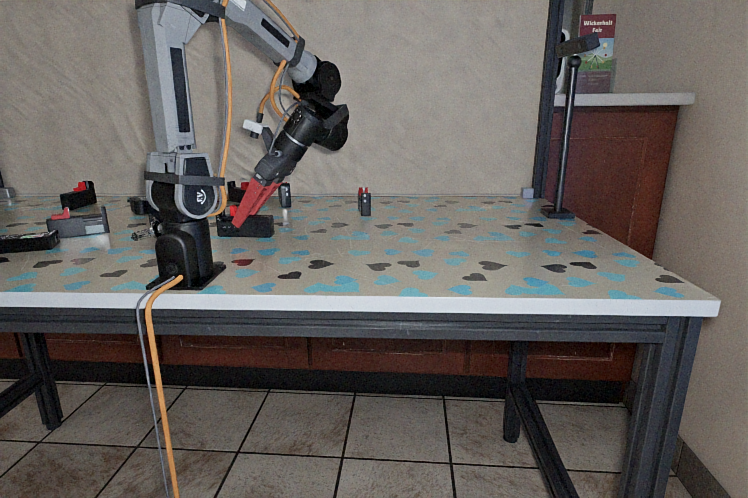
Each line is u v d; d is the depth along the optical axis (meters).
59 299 0.644
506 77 1.242
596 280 0.666
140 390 1.813
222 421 1.625
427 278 0.680
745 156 1.115
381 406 1.699
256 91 1.286
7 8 1.259
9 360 1.875
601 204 1.477
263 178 0.840
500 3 1.192
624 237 1.502
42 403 1.564
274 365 1.744
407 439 1.526
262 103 0.855
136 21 1.252
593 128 1.407
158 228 0.879
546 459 1.122
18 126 1.350
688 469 1.306
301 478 1.368
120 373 1.848
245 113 1.306
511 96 1.254
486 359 1.662
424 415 1.646
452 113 1.273
